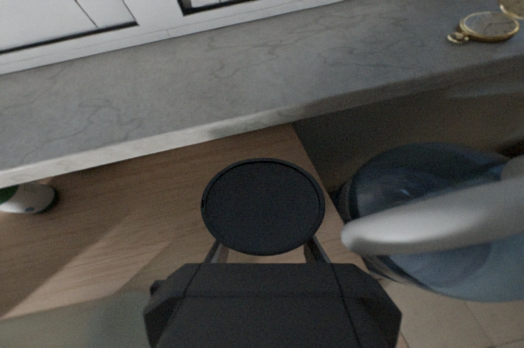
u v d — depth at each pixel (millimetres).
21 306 279
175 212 320
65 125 217
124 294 276
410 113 472
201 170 348
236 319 89
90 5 228
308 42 243
